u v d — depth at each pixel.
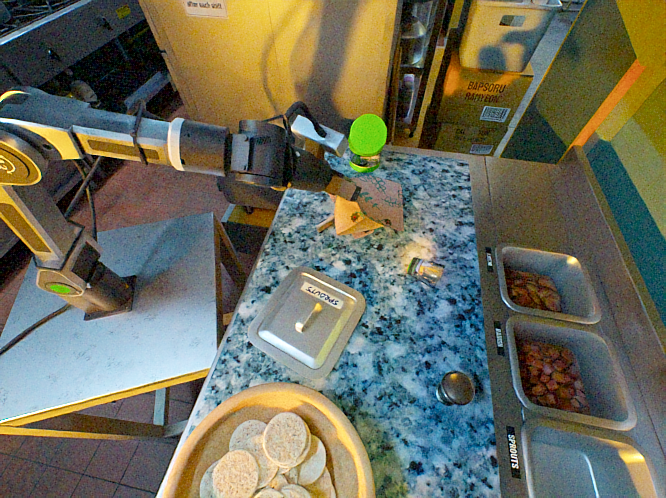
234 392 0.444
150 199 1.888
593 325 0.510
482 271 0.572
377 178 0.702
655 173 0.600
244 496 0.326
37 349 0.555
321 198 0.679
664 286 0.546
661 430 0.412
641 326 0.465
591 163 0.789
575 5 4.060
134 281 0.635
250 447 0.352
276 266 0.573
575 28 0.881
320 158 0.437
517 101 1.074
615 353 0.480
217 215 1.813
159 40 0.830
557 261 0.610
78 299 0.551
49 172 1.660
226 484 0.332
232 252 0.888
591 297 0.537
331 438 0.371
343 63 0.787
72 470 1.089
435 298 0.535
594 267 0.579
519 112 2.499
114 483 1.068
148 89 2.291
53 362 0.542
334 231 0.623
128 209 1.838
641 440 0.414
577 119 0.803
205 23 0.771
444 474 0.389
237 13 0.739
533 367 0.516
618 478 0.427
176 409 1.205
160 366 0.539
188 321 0.589
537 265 0.630
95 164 0.498
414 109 1.692
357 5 0.680
